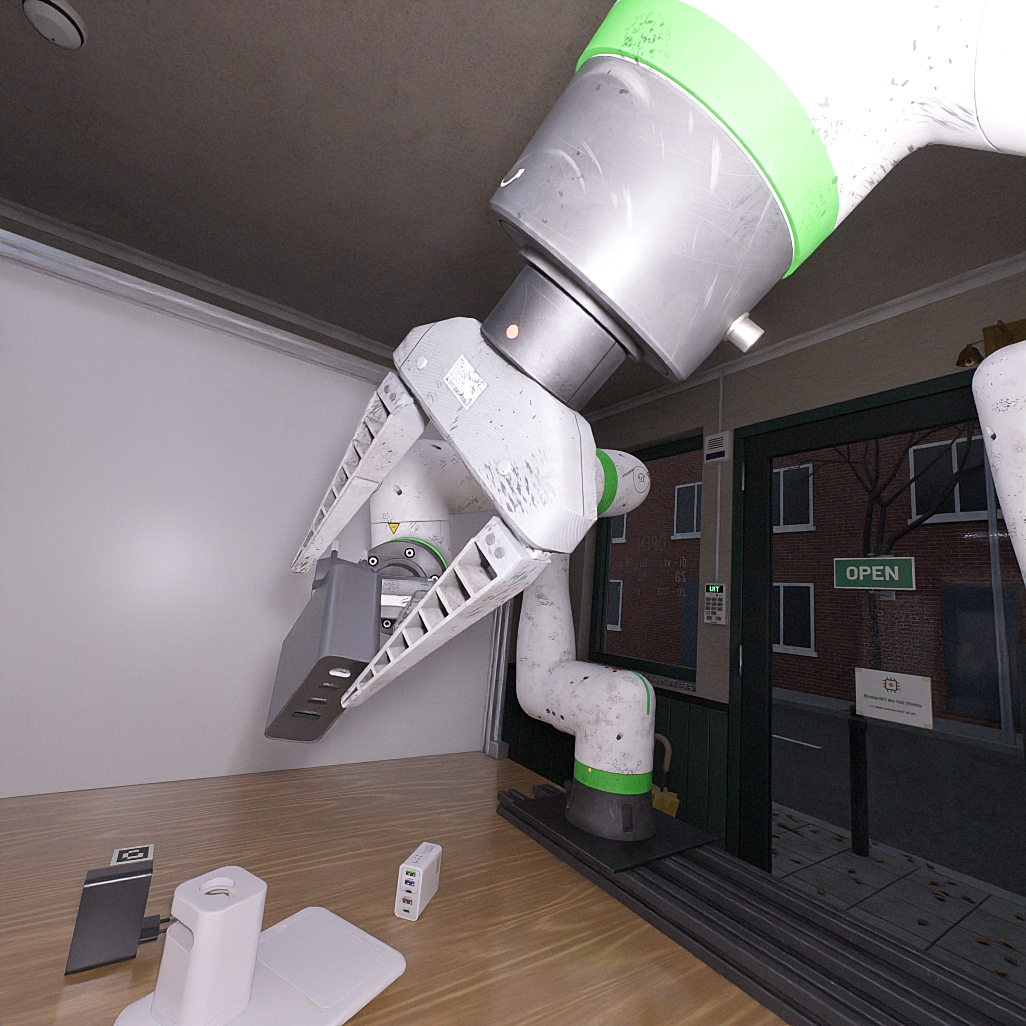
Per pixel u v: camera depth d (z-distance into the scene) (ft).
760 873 2.417
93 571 3.023
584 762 2.772
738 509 6.937
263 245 5.781
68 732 2.897
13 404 2.885
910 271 5.224
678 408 8.108
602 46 0.478
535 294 0.582
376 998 1.621
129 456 3.173
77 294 3.095
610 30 0.477
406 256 5.735
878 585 5.130
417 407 0.800
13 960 1.634
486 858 2.573
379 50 3.582
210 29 3.550
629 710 2.727
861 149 0.460
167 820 2.651
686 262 0.483
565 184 0.483
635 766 2.689
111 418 3.138
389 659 0.751
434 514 2.059
